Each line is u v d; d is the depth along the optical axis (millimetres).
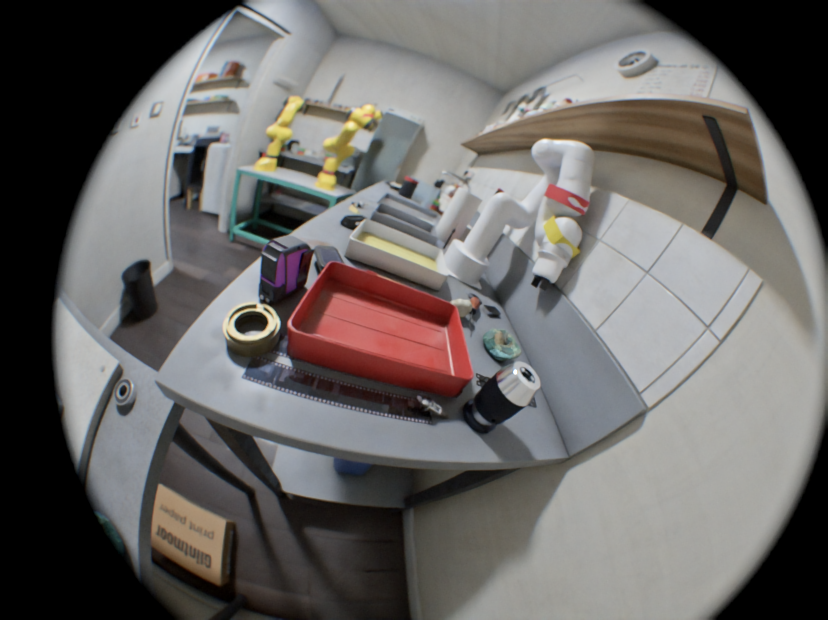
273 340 219
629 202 338
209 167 1125
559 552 267
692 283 215
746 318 125
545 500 353
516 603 255
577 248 460
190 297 913
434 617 394
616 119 243
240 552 368
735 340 141
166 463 375
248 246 1533
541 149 414
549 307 493
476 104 1664
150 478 81
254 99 738
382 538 722
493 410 261
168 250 779
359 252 438
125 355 119
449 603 392
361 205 744
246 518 489
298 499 677
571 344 411
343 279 353
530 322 539
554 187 428
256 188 1560
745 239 115
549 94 722
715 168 123
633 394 269
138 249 466
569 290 468
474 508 514
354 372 255
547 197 456
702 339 192
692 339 207
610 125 278
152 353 565
